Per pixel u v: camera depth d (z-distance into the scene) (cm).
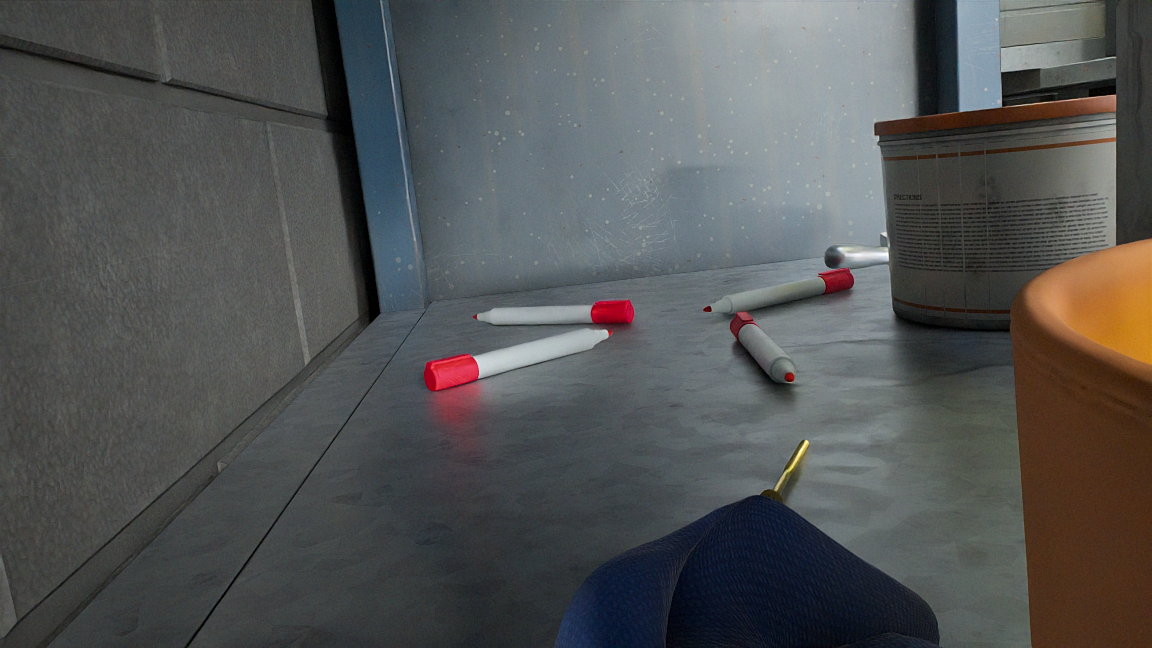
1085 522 7.0
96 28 39.8
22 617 29.9
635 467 36.3
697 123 91.4
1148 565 6.2
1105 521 6.6
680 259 93.8
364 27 82.0
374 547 31.2
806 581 19.2
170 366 43.7
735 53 90.4
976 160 51.1
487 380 54.2
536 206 91.9
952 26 85.7
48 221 34.2
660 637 17.4
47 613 32.1
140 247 41.9
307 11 82.1
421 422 46.5
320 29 86.6
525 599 26.3
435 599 26.9
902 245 57.0
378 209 85.0
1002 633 21.9
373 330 77.2
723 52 90.3
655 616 17.4
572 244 92.8
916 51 91.4
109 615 28.1
